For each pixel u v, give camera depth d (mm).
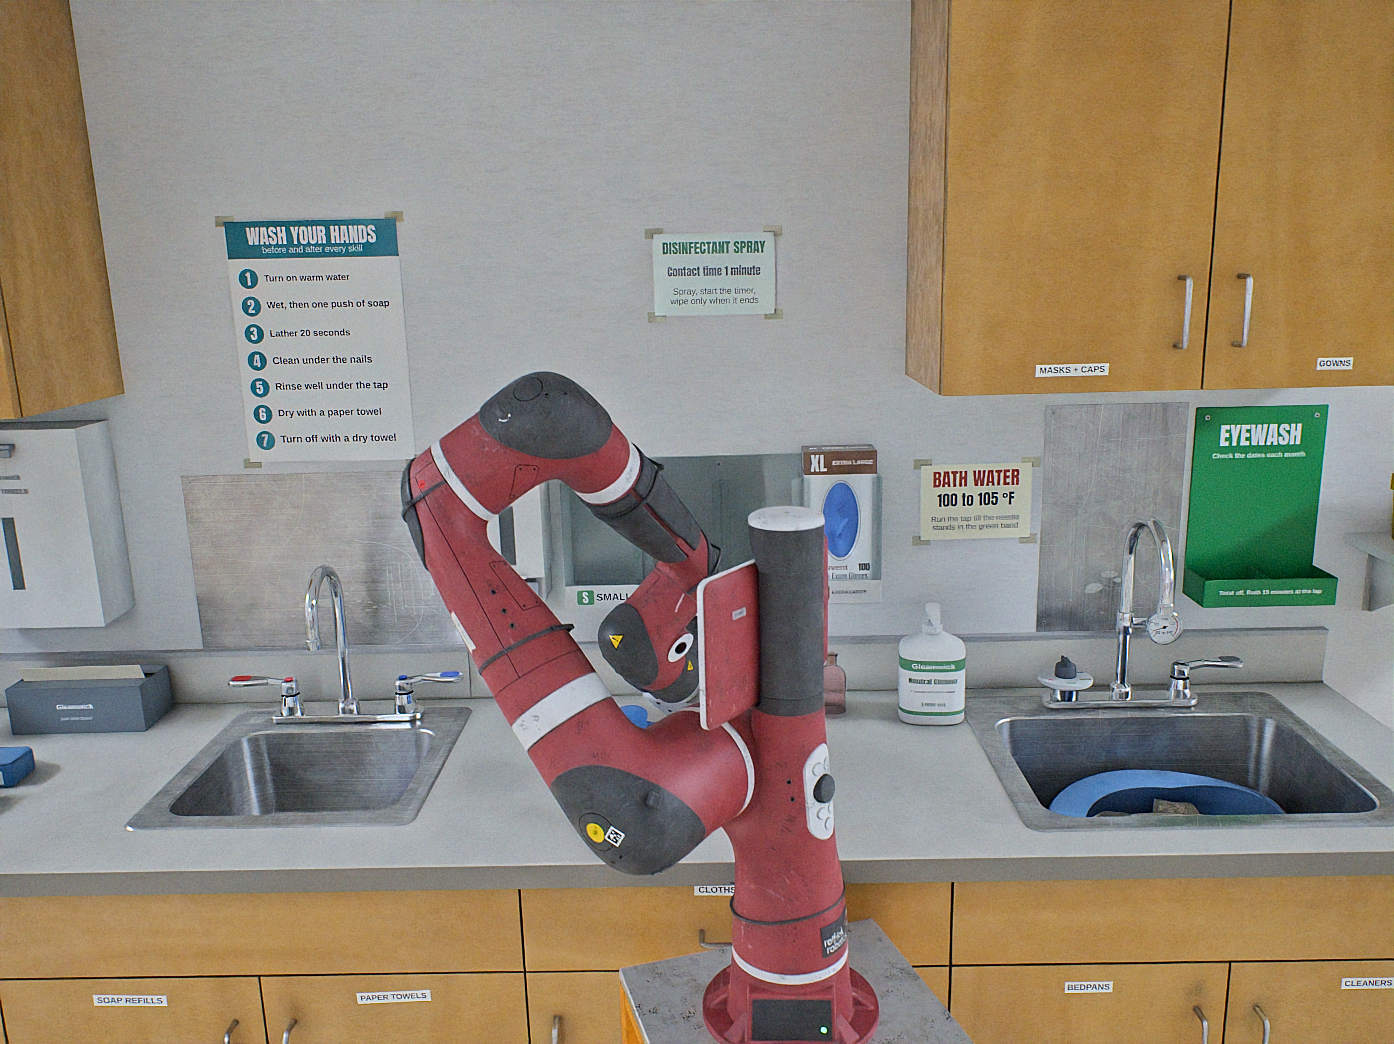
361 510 2092
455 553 1217
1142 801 1977
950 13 1585
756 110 1923
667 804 1166
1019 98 1602
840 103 1918
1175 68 1590
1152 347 1679
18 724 2035
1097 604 2113
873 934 1529
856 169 1942
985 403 2031
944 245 1661
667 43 1900
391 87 1922
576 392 1240
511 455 1223
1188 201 1631
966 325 1676
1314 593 2008
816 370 2022
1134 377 1690
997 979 1626
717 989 1407
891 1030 1340
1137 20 1577
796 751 1261
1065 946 1613
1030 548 2091
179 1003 1655
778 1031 1304
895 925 1609
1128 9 1573
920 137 1822
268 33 1905
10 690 2020
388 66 1915
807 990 1300
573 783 1166
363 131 1939
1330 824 1599
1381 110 1599
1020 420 2037
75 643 2160
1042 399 2028
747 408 2039
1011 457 2053
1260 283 1656
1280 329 1670
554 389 1222
